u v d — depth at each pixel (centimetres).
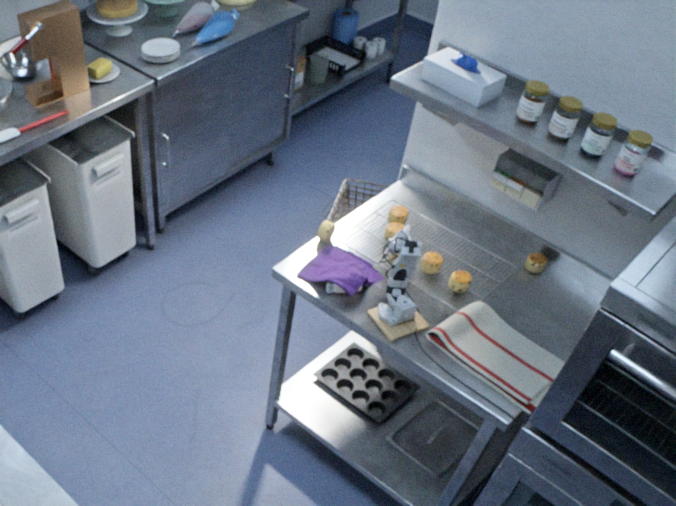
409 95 203.8
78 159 338.7
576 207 210.9
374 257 230.8
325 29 458.5
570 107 177.7
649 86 173.5
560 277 223.8
